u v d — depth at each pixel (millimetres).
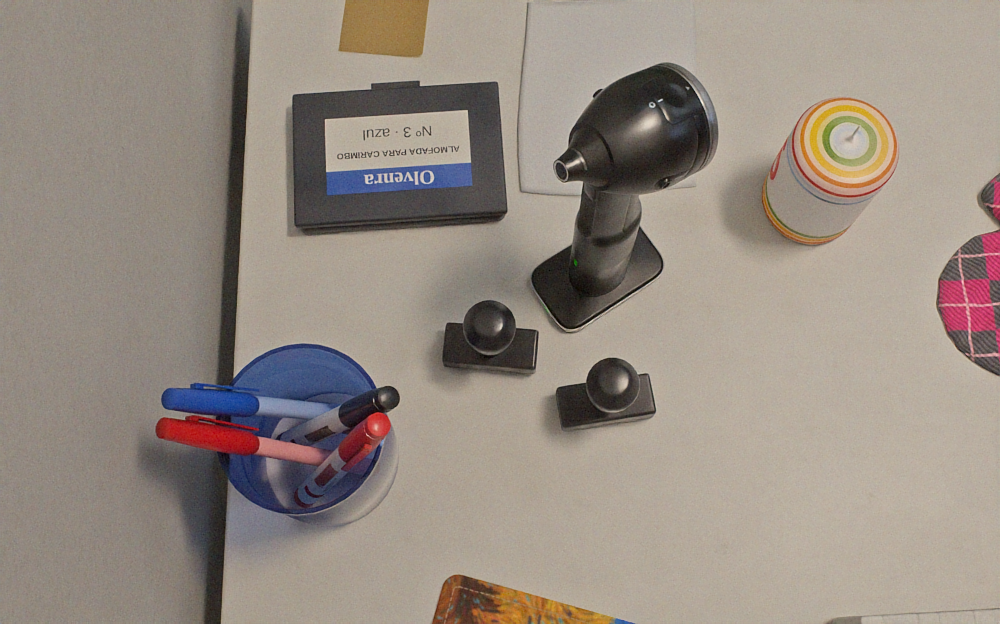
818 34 656
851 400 597
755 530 578
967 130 640
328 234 622
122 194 491
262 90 646
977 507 582
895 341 606
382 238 621
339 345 604
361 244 620
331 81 647
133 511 498
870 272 616
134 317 504
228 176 681
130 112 503
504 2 662
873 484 585
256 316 609
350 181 613
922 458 588
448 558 574
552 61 648
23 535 385
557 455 588
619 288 605
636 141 432
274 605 567
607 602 568
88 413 446
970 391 598
